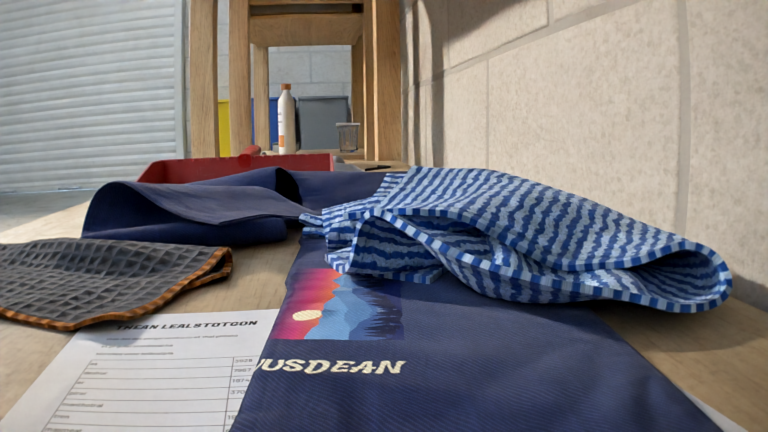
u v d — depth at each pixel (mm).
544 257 238
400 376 153
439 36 1017
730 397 123
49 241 282
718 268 185
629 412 121
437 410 132
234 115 1544
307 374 155
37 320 190
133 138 3286
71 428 118
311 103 3086
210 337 190
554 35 507
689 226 311
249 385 149
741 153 254
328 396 141
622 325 190
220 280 267
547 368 153
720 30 259
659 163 346
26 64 3113
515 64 624
